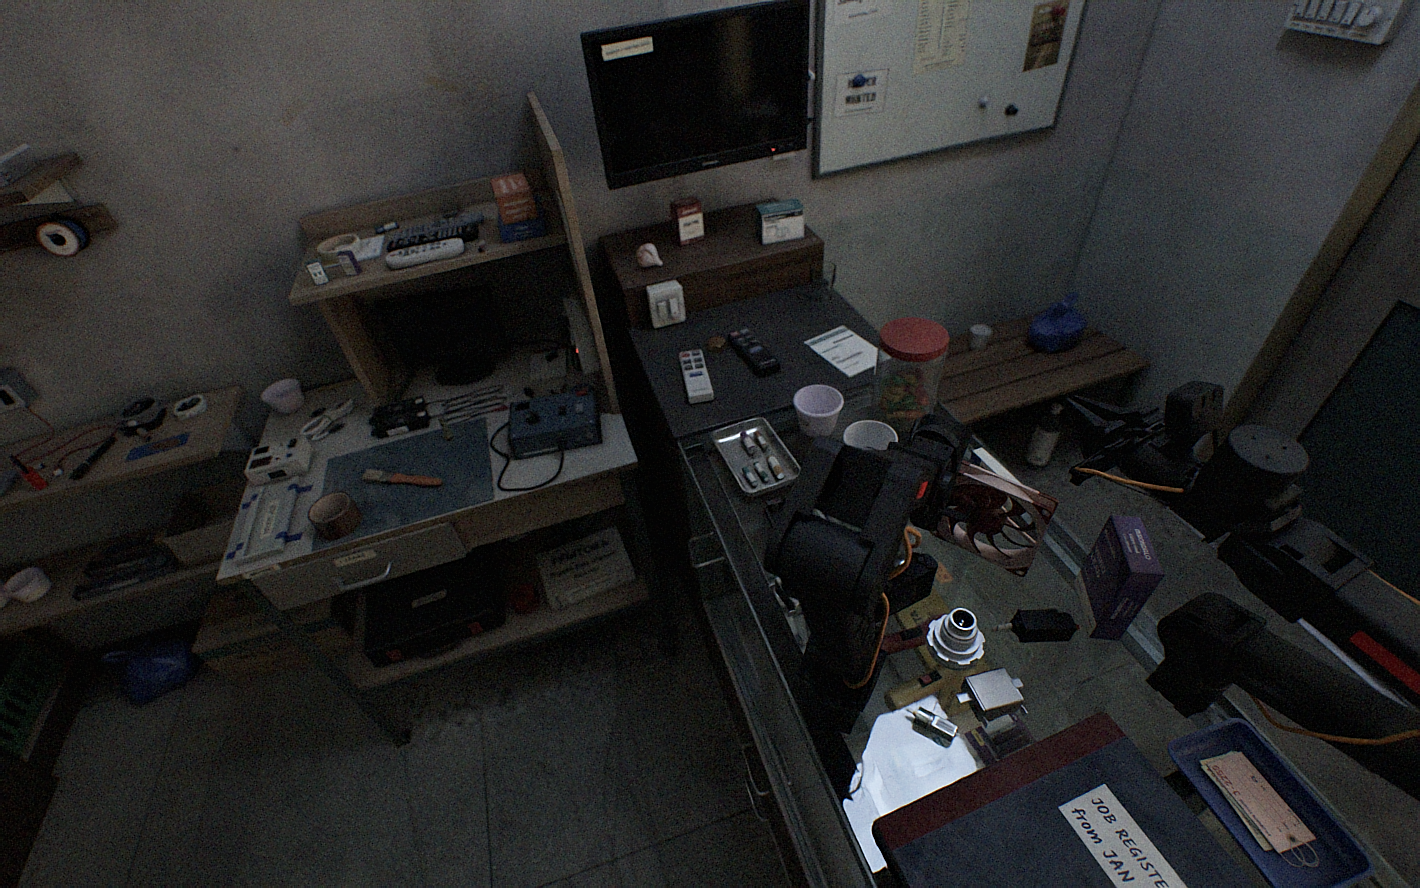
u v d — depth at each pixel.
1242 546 0.571
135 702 1.856
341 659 1.939
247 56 1.159
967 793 0.660
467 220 1.322
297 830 1.583
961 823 0.641
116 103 1.143
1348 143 1.328
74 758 1.778
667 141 1.283
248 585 1.214
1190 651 0.657
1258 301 1.598
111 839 1.604
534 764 1.652
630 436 2.038
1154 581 0.700
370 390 1.447
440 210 1.373
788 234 1.452
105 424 1.479
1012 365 1.968
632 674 1.812
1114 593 0.733
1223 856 0.596
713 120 1.283
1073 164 1.868
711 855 1.460
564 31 1.286
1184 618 0.662
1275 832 0.616
